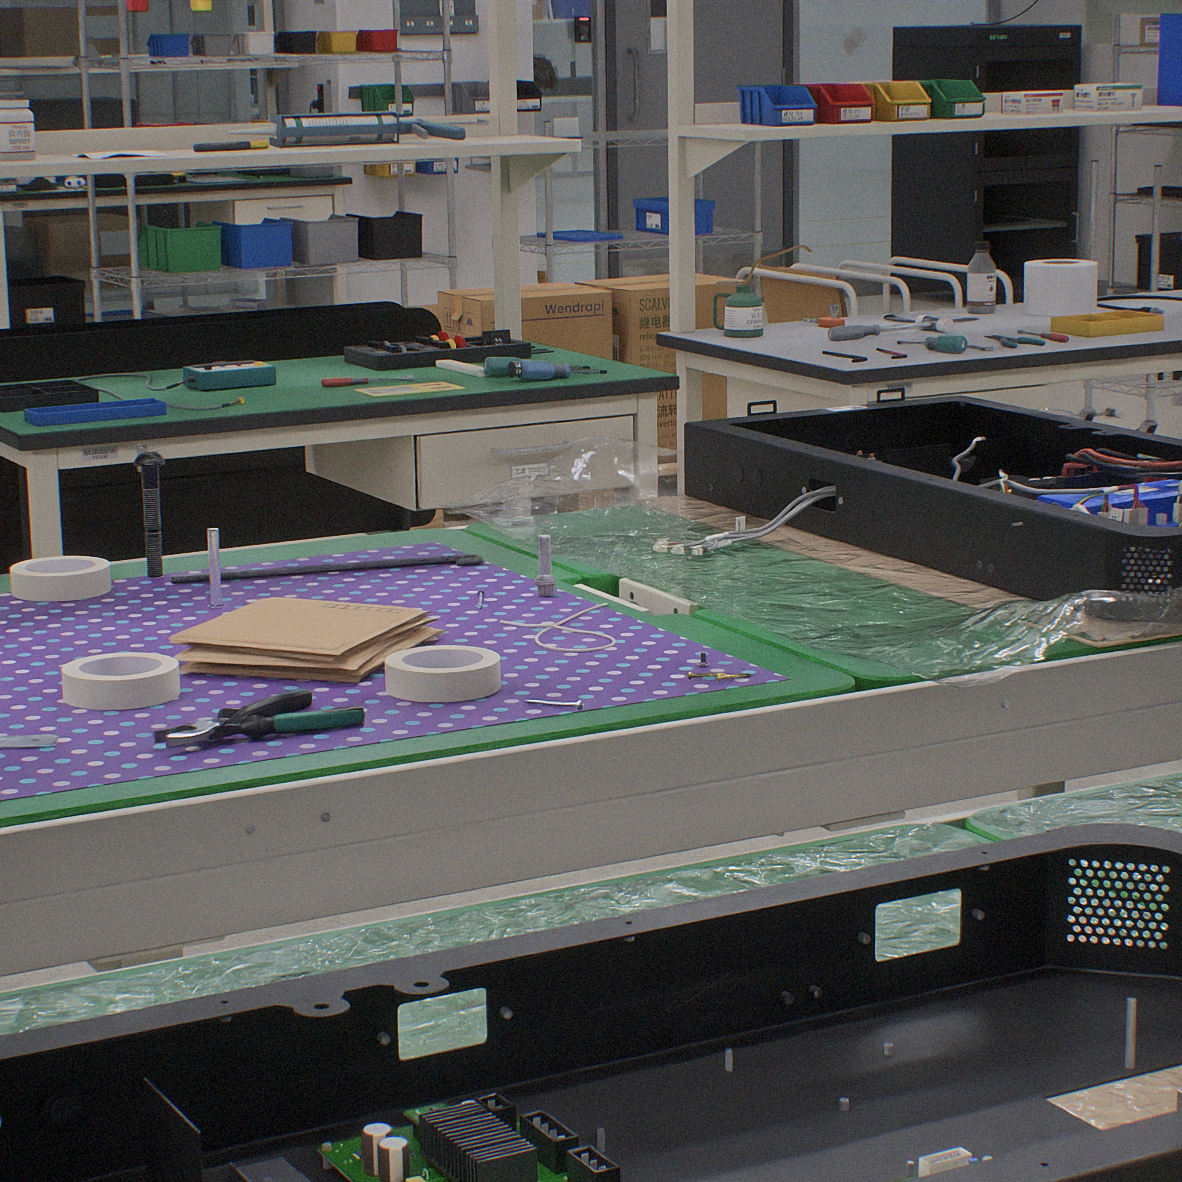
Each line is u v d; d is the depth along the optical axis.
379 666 2.755
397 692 2.645
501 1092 1.682
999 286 12.733
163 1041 1.572
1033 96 5.710
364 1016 1.632
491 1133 1.518
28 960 2.293
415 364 4.986
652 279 7.914
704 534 3.424
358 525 5.438
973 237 12.617
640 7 12.430
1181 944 1.851
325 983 1.594
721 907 1.716
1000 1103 1.654
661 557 3.289
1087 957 1.872
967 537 3.112
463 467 4.715
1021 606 2.987
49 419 4.377
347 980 1.599
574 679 2.709
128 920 2.330
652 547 3.349
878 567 3.199
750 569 3.214
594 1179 1.494
